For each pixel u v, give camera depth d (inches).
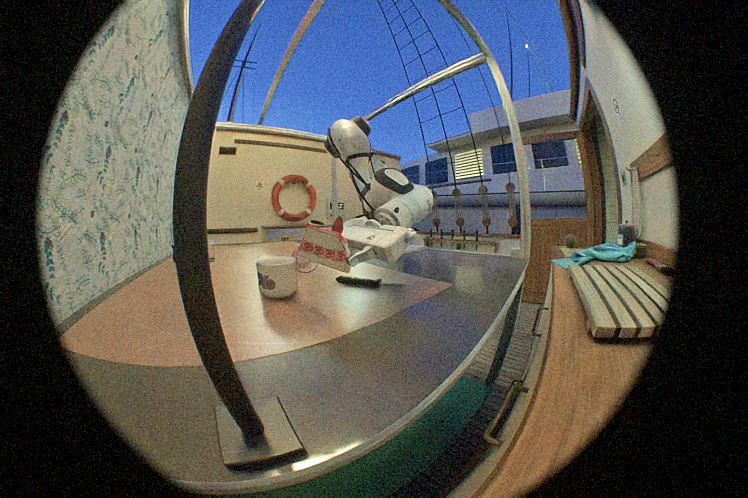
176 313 8.48
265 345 7.77
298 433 3.18
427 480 8.86
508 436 3.53
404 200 18.02
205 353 2.37
